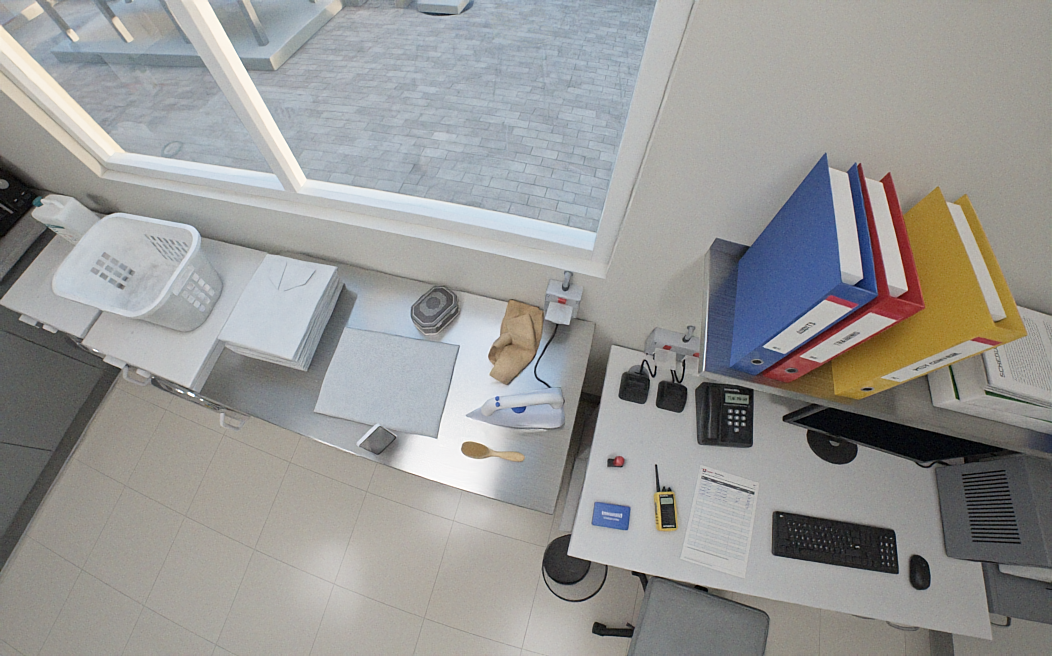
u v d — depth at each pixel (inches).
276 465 73.84
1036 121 16.86
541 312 50.66
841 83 18.97
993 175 20.01
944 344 19.32
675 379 52.62
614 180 32.62
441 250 46.12
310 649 59.54
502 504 71.60
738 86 21.09
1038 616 38.15
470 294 52.52
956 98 17.46
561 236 42.56
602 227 38.20
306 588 64.01
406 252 48.54
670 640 46.49
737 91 21.37
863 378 25.16
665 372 53.08
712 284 32.18
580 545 43.56
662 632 47.02
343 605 63.01
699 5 18.04
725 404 49.00
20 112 41.01
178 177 49.32
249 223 52.36
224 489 71.30
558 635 61.46
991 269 18.81
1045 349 23.96
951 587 39.64
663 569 42.16
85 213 53.70
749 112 22.24
